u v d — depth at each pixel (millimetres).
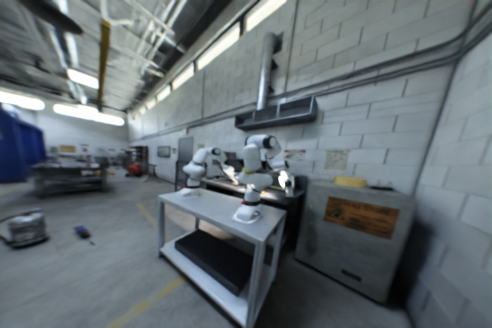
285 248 1418
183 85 3547
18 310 731
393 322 791
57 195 2589
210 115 2701
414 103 1028
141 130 6901
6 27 3575
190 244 1125
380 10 1120
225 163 2473
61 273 966
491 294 466
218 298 774
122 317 730
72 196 2588
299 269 1145
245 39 2086
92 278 943
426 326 688
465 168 670
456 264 608
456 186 697
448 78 925
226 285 822
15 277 914
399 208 783
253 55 2000
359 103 1239
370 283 886
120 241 1358
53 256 1114
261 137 677
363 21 1192
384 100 1133
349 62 1270
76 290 855
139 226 1665
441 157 848
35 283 883
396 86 1083
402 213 776
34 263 1035
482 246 524
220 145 2636
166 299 836
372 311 844
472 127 682
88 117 7855
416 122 1025
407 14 1028
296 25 1571
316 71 1458
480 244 532
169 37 3025
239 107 2169
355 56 1240
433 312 667
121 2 2364
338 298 914
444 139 858
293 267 1163
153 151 5682
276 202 1143
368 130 1207
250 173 759
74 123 7495
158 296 851
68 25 2199
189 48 3241
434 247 748
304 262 1199
